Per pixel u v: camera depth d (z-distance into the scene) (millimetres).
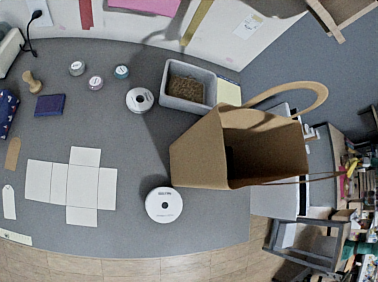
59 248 245
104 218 306
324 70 466
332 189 856
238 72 567
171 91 410
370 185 3827
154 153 381
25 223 221
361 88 471
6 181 217
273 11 271
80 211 286
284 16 276
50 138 287
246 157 411
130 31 371
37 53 287
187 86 404
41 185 259
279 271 1569
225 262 1317
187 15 326
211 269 1250
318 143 1022
